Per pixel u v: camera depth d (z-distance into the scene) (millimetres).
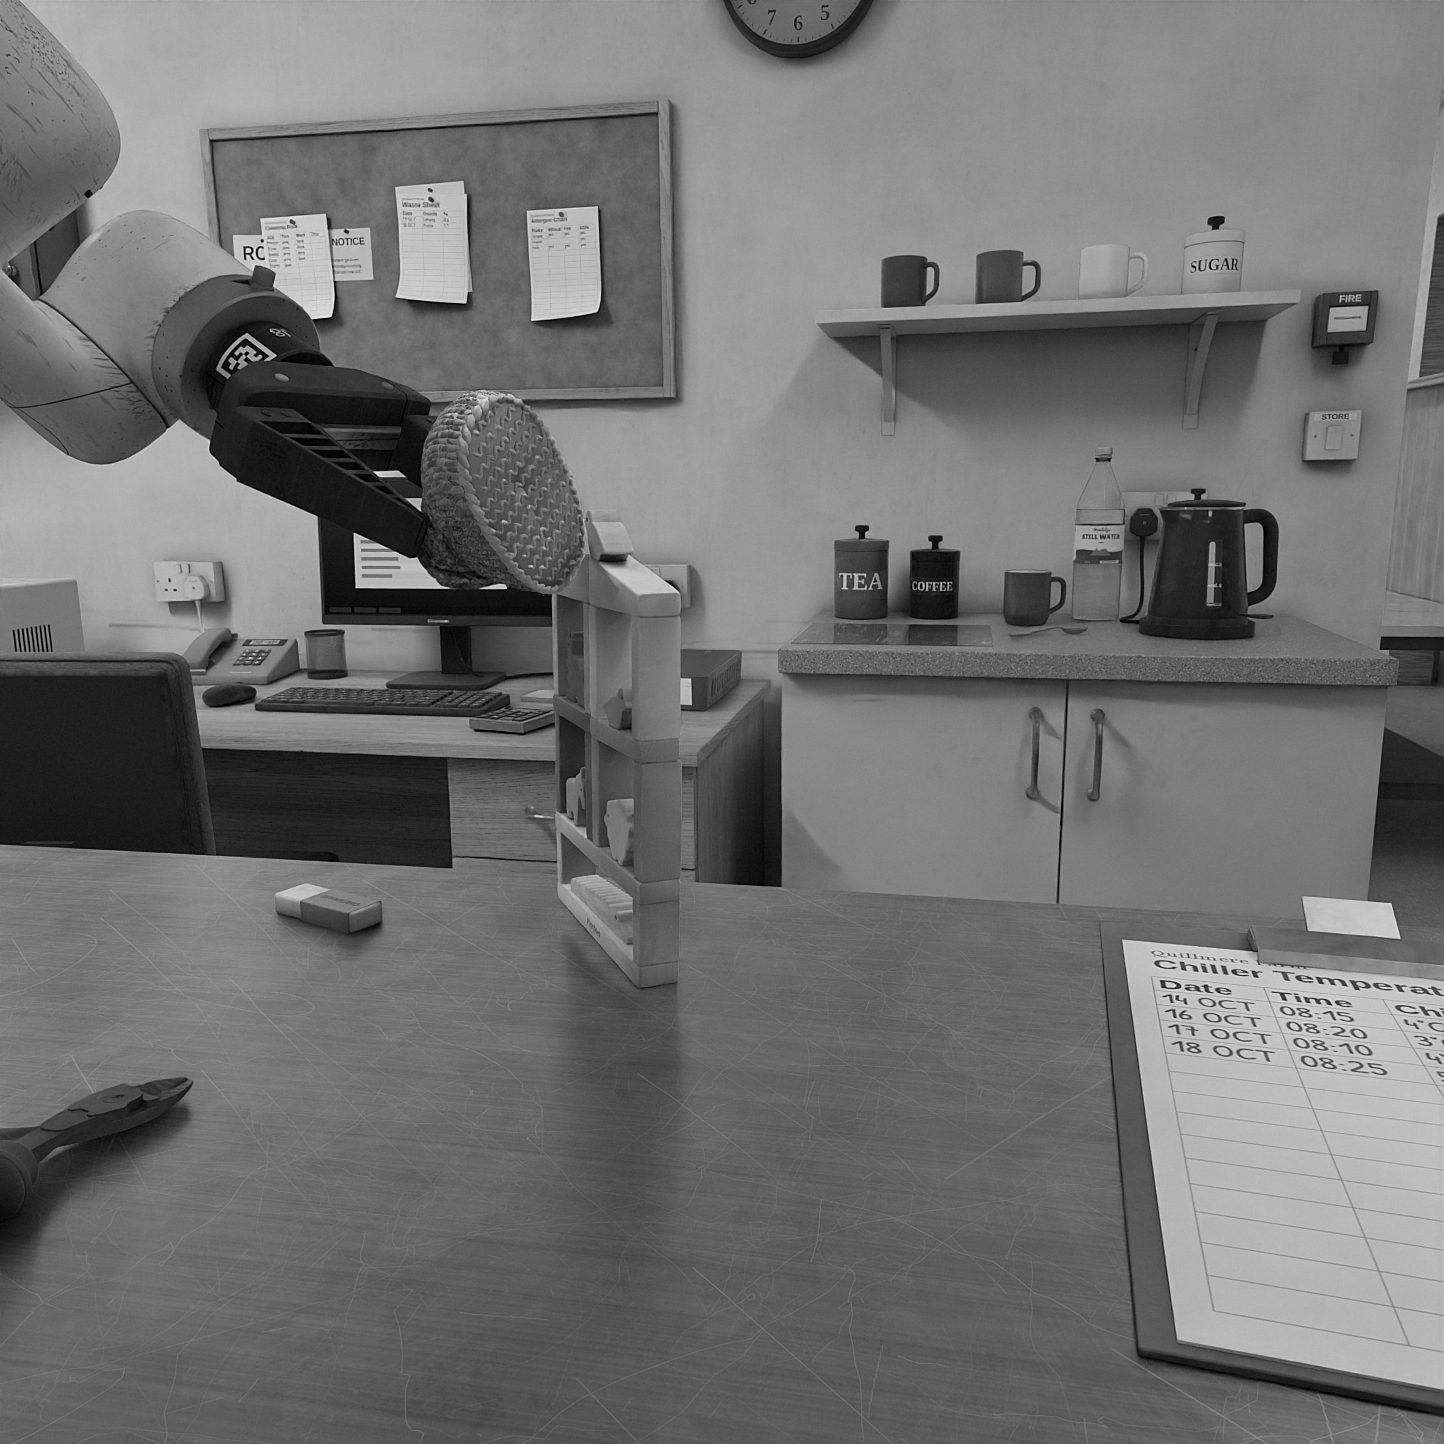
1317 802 1847
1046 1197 398
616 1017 533
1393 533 4590
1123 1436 301
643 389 2463
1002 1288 354
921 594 2317
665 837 553
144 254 563
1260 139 2184
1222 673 1810
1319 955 571
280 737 1981
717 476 2488
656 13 2345
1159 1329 333
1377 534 2266
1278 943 584
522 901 682
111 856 775
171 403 565
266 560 2726
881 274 2234
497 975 580
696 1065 489
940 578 2300
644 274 2427
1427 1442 300
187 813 1796
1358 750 1821
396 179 2491
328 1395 316
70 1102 467
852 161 2324
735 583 2523
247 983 575
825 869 2022
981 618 2334
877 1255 369
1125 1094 458
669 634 537
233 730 2034
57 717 1741
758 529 2492
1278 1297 345
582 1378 321
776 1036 514
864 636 2068
